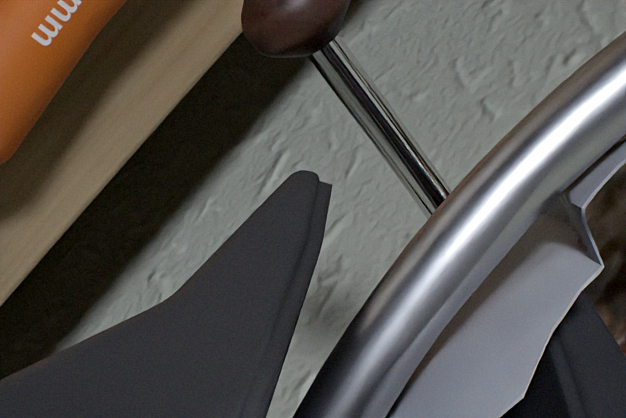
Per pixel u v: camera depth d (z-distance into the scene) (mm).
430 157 327
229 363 69
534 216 81
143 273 372
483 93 328
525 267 88
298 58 384
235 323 73
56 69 265
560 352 84
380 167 336
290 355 318
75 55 267
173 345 69
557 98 81
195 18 301
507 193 79
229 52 408
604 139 80
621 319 124
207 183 377
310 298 325
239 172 371
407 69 351
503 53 331
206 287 76
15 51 259
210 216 367
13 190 297
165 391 64
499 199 79
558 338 85
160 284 364
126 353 67
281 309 78
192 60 305
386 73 355
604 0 320
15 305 403
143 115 304
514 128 81
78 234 403
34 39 259
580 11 323
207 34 304
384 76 355
